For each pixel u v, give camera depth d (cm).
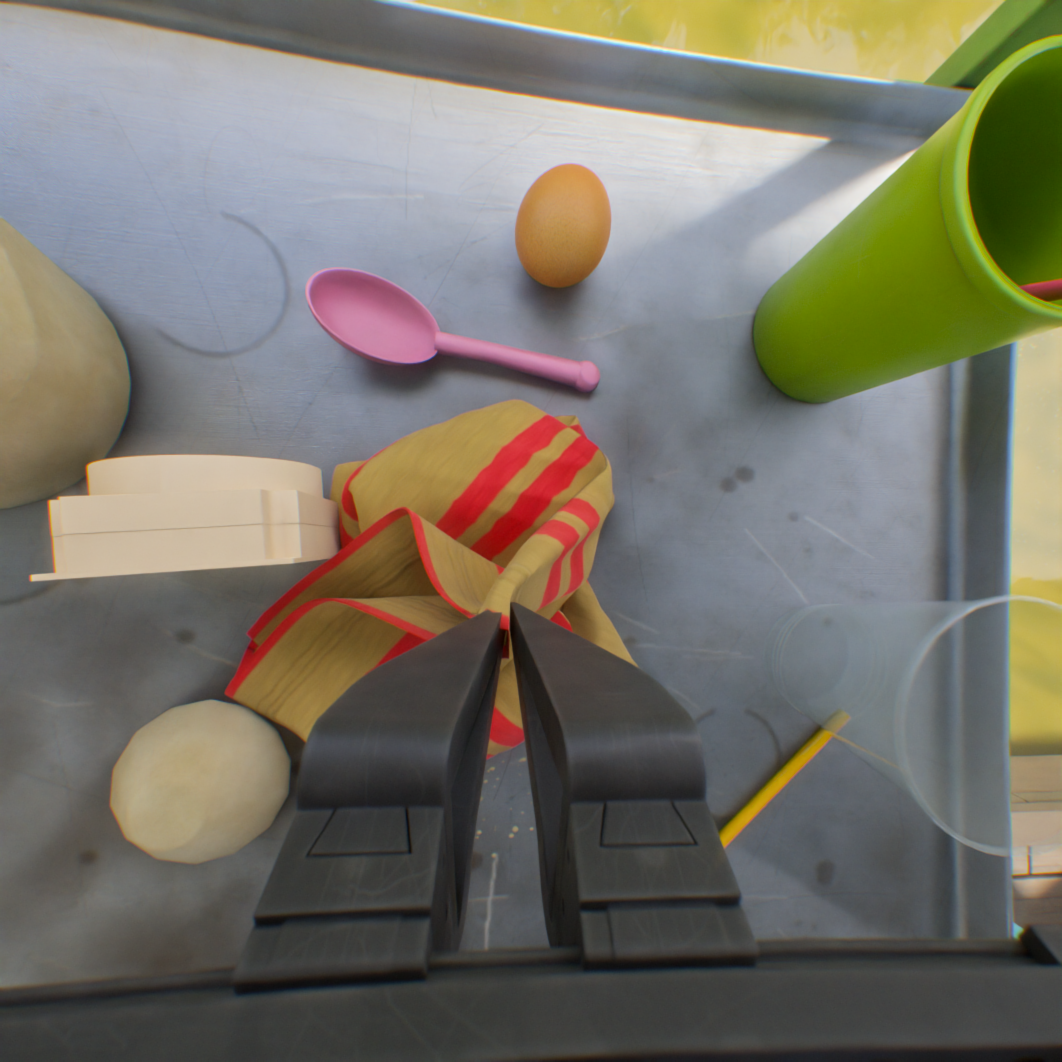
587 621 25.0
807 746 27.9
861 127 28.3
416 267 25.0
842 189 28.5
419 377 25.1
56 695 22.8
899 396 29.2
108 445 22.3
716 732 27.6
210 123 23.6
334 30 23.5
